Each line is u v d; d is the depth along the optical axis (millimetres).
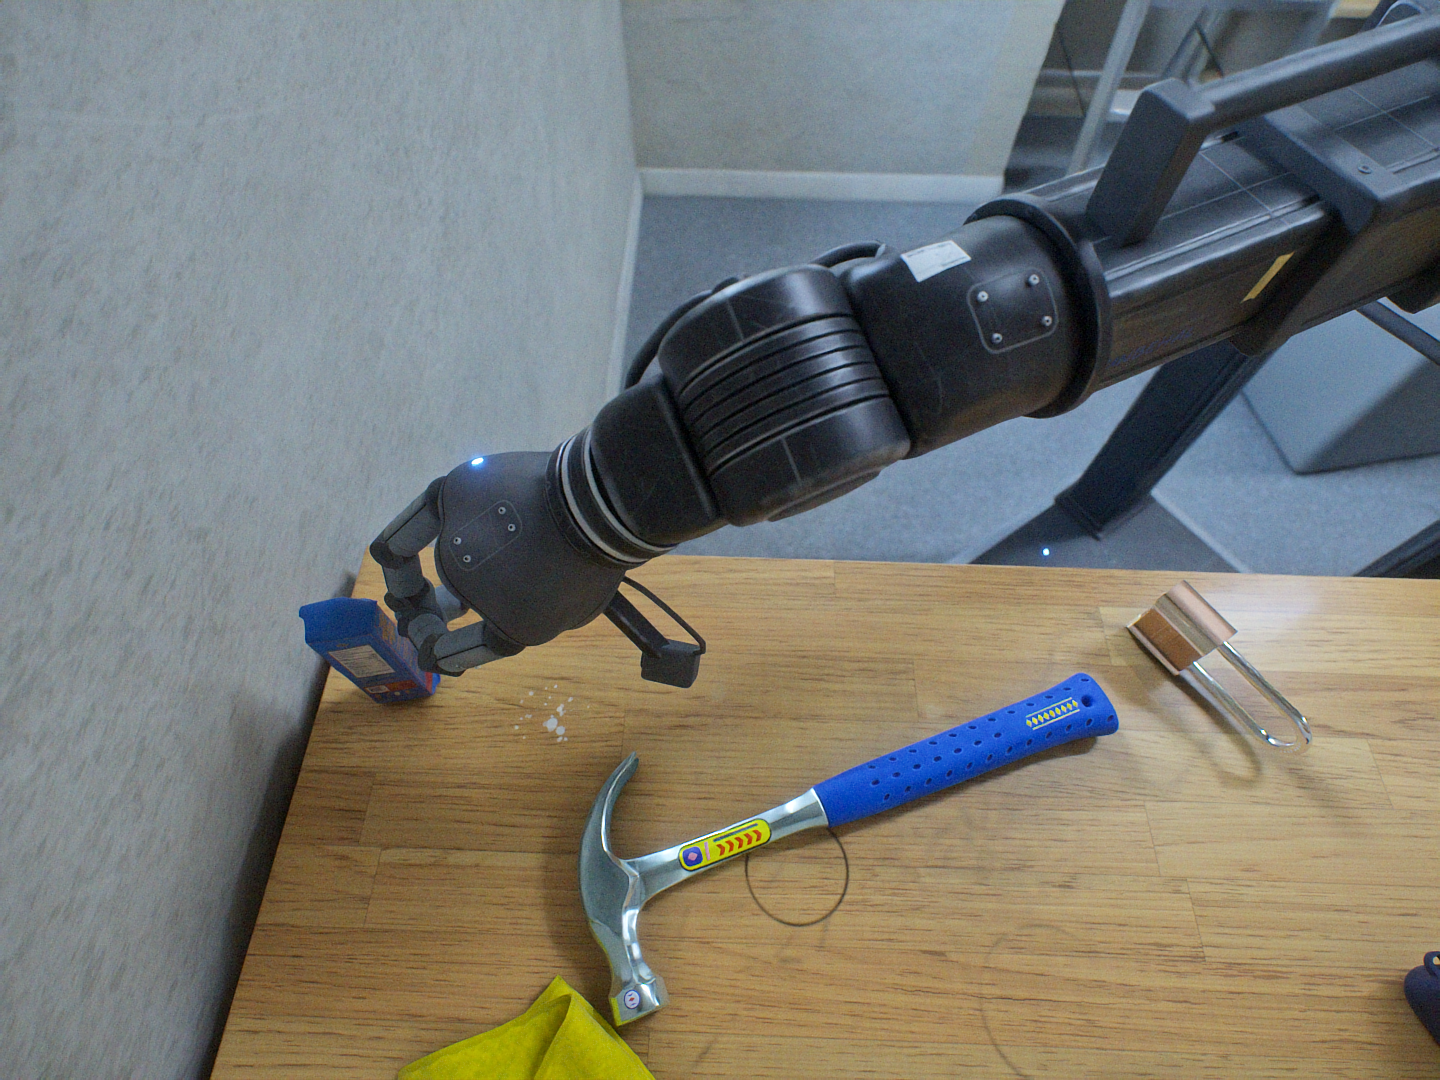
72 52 323
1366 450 1612
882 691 501
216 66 411
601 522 292
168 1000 397
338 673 506
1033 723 463
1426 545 877
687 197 2108
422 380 696
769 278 244
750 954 428
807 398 241
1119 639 519
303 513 509
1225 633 465
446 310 748
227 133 422
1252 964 426
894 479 1661
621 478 281
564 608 328
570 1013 390
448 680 504
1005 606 531
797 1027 411
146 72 363
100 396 343
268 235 461
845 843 456
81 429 333
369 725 489
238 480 440
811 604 531
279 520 482
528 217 1027
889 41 1759
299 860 450
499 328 917
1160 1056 405
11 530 302
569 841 456
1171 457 1162
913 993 419
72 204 325
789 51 1786
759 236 2033
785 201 2101
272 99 461
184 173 390
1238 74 245
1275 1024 412
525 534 309
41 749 319
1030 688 502
